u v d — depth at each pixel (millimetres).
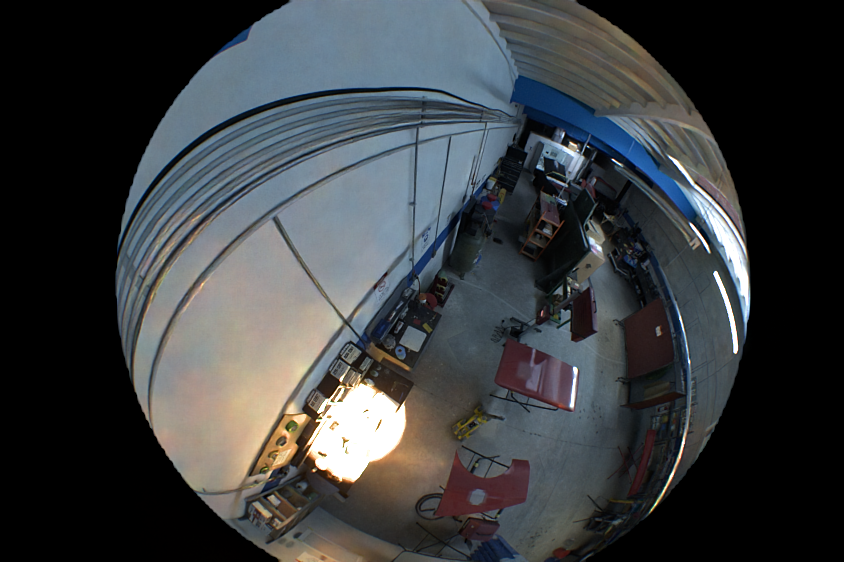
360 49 341
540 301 4147
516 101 2990
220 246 372
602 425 2284
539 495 1566
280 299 745
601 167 10822
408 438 2305
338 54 300
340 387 1490
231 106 151
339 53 298
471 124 1881
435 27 429
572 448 2097
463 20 447
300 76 274
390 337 2251
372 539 907
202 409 283
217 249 363
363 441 1596
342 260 1110
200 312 334
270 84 210
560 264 4076
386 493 1659
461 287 4156
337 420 1693
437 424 2487
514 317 3678
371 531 1074
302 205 660
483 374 3053
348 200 913
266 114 286
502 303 4007
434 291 3415
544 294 4293
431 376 2968
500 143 4426
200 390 302
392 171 1128
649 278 4185
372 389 1997
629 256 4652
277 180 488
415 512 1471
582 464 1817
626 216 7084
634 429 1976
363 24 215
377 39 338
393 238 1624
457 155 2025
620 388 2764
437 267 4021
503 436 2382
